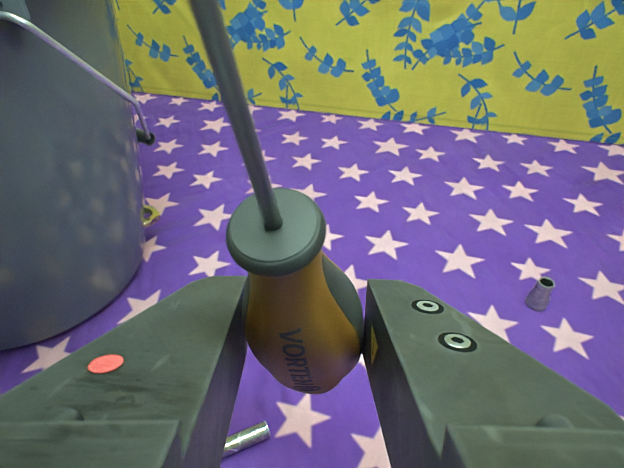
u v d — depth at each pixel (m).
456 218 0.490
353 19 0.604
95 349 0.086
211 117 0.701
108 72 0.301
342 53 0.638
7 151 0.249
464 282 0.416
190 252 0.456
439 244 0.458
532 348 0.358
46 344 0.371
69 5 0.252
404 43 0.605
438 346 0.092
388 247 0.456
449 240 0.462
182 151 0.619
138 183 0.383
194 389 0.074
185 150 0.621
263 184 0.069
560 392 0.078
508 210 0.500
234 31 0.664
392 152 0.605
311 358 0.105
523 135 0.634
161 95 0.773
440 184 0.543
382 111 0.678
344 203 0.516
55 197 0.287
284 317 0.094
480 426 0.058
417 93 0.644
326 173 0.567
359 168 0.575
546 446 0.055
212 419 0.080
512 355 0.090
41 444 0.053
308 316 0.095
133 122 0.363
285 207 0.082
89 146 0.296
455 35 0.580
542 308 0.384
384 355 0.101
